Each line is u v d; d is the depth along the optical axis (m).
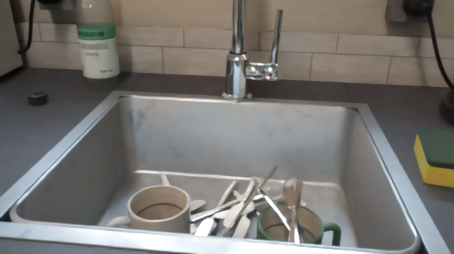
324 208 0.669
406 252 0.359
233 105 0.685
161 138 0.728
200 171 0.750
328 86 0.769
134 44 0.805
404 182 0.463
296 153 0.713
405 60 0.762
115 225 0.503
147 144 0.737
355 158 0.636
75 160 0.536
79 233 0.375
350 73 0.784
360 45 0.759
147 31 0.790
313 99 0.705
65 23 0.806
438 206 0.425
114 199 0.681
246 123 0.697
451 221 0.403
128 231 0.379
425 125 0.612
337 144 0.696
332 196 0.701
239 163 0.734
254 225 0.627
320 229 0.483
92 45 0.694
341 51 0.767
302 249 0.360
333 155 0.706
